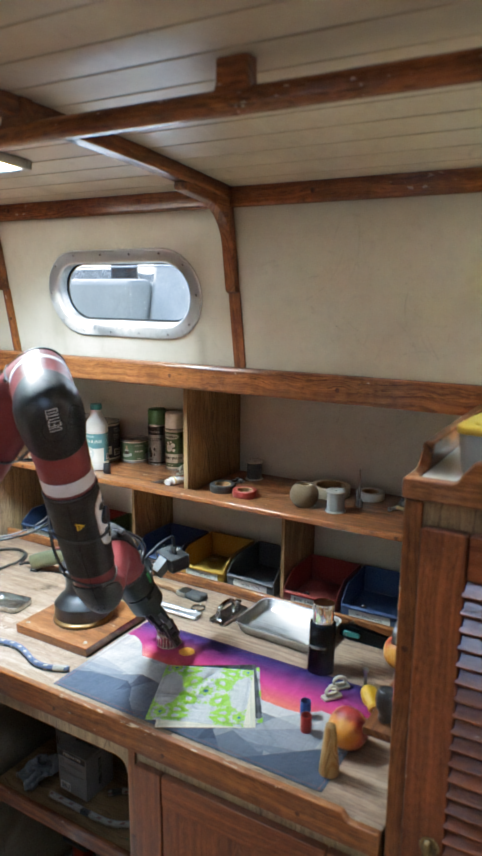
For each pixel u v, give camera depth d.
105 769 1.612
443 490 0.866
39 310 1.794
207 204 1.356
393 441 1.745
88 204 1.581
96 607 1.261
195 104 0.775
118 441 2.109
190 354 1.591
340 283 1.346
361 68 0.677
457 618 0.888
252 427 1.953
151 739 1.217
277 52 0.734
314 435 1.857
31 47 0.742
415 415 1.703
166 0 0.620
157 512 2.087
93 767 1.573
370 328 1.345
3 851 1.691
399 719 0.970
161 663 1.468
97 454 1.976
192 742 1.218
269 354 1.482
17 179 1.435
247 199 1.371
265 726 1.260
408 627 0.938
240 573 1.906
